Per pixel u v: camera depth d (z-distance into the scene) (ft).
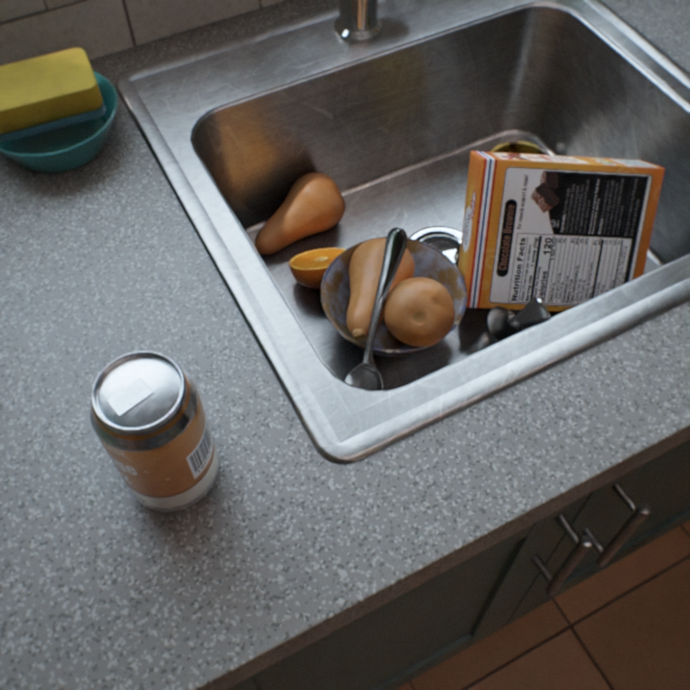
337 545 1.739
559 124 3.152
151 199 2.345
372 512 1.782
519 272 2.573
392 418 1.909
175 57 2.710
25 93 2.256
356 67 2.718
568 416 1.918
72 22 2.600
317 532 1.756
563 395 1.951
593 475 1.829
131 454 1.502
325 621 1.654
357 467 1.845
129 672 1.593
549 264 2.566
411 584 1.772
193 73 2.668
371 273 2.521
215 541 1.747
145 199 2.345
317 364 2.000
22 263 2.208
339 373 2.648
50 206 2.332
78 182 2.388
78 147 2.301
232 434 1.897
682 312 2.093
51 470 1.847
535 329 2.056
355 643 2.731
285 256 2.943
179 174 2.386
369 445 1.863
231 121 2.632
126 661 1.605
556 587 2.850
